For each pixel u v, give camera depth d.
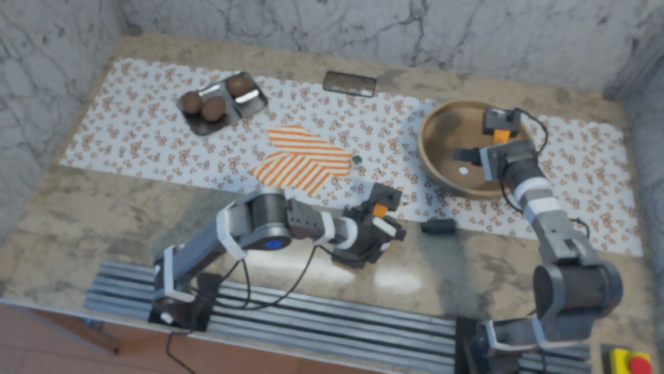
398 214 1.194
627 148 1.304
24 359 1.686
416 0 1.249
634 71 1.307
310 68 1.442
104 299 1.049
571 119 1.351
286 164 1.261
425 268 1.124
